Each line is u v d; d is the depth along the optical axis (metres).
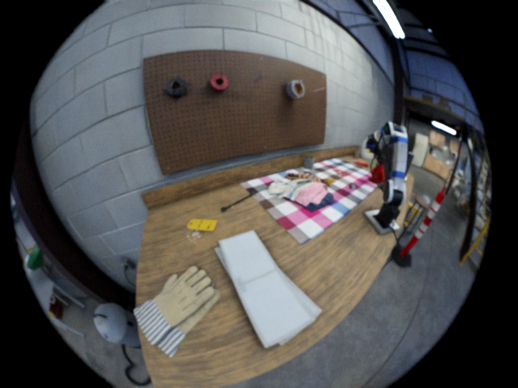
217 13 0.307
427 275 0.530
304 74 0.676
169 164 0.602
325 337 0.563
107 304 0.410
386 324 0.424
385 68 1.344
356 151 1.196
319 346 0.509
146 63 0.324
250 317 0.222
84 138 0.320
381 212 0.415
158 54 0.339
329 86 0.829
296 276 0.326
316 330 0.188
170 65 0.385
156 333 0.157
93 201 0.455
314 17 0.441
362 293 0.233
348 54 0.731
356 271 0.297
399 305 0.500
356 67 0.845
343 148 1.193
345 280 0.283
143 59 0.305
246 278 0.313
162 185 0.650
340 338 0.513
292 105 0.754
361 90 1.026
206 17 0.306
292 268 0.349
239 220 0.545
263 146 0.801
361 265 0.308
